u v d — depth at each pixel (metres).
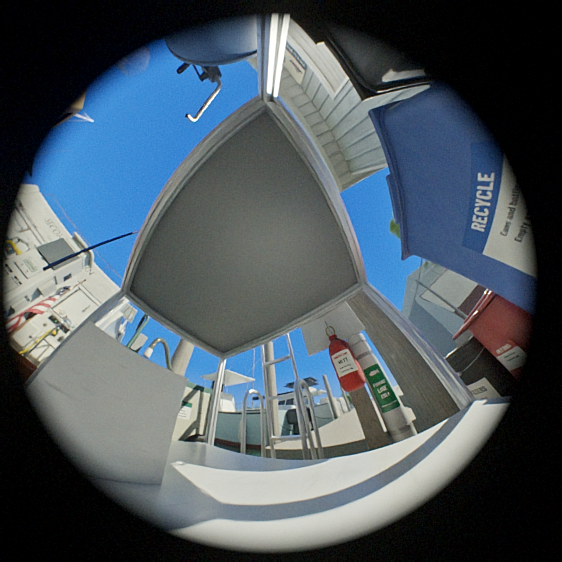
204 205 0.381
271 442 0.570
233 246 0.476
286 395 0.767
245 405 0.705
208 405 0.775
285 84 1.038
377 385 0.387
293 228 0.450
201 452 0.261
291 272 0.555
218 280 0.556
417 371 0.453
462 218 0.094
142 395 0.148
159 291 0.569
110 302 0.425
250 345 0.809
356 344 0.587
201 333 0.777
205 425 0.633
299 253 0.507
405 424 0.213
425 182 0.129
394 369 0.597
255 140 0.277
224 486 0.095
